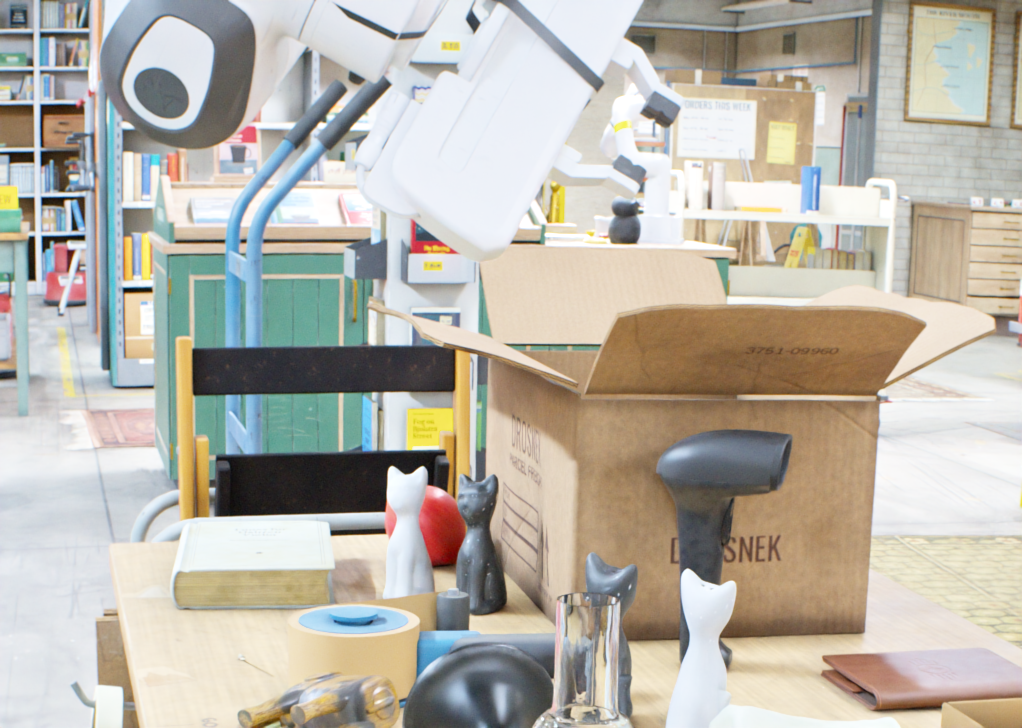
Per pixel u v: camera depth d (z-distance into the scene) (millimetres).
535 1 959
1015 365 10817
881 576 1756
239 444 3137
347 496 2674
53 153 13792
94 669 4065
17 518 5642
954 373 10242
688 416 1455
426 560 1604
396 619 1322
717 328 1362
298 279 5723
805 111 19183
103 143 8455
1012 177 13277
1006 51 12994
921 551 5526
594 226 11736
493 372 1734
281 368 2649
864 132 13221
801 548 1510
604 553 1470
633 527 1470
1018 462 7271
